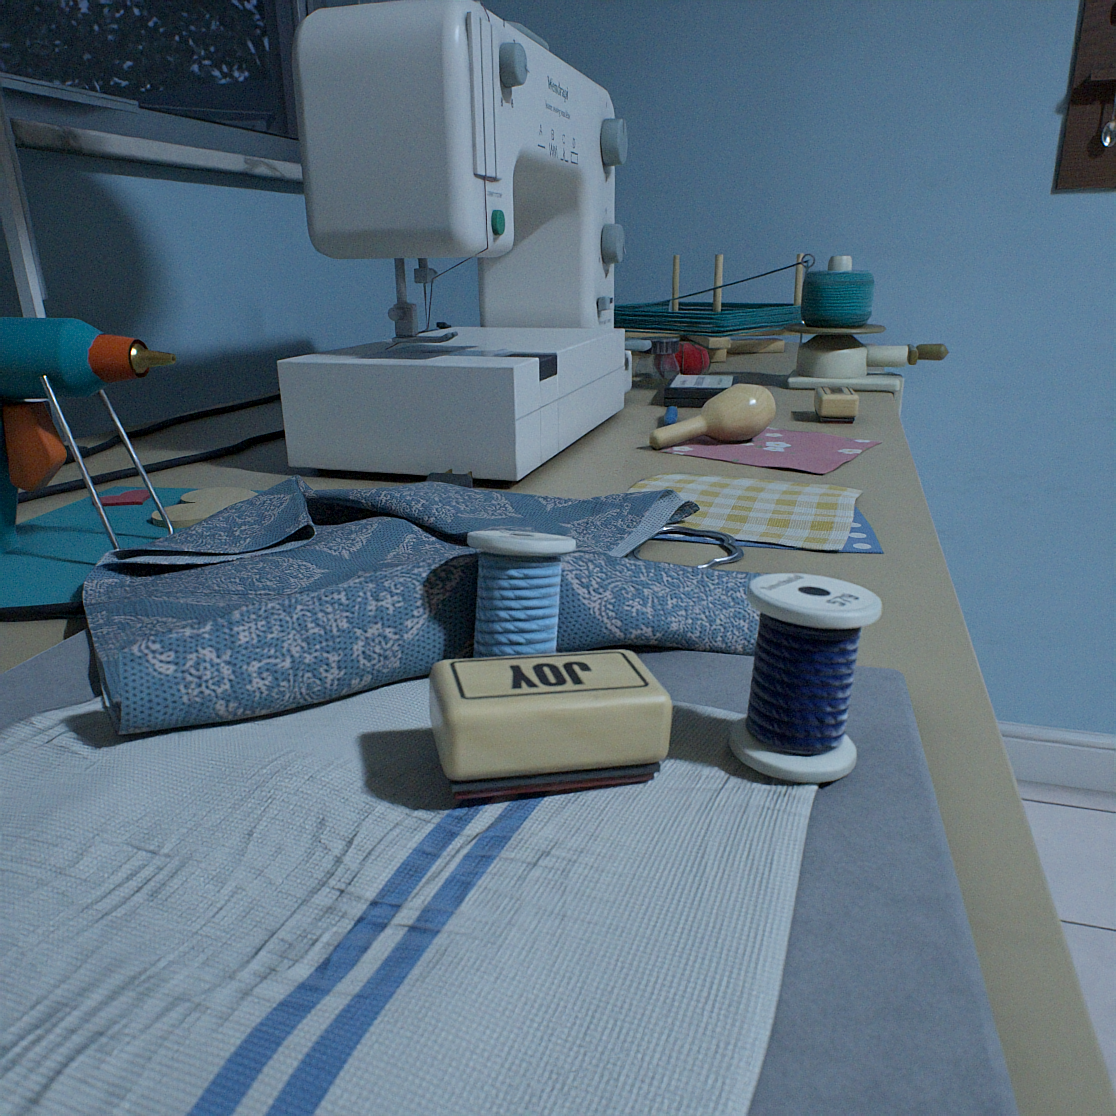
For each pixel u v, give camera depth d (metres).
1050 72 1.279
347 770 0.219
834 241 1.428
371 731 0.242
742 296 1.495
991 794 0.235
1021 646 1.540
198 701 0.234
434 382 0.538
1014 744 1.583
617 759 0.211
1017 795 0.234
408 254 0.539
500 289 0.799
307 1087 0.137
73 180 0.749
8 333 0.390
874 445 0.659
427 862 0.191
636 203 1.497
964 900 0.196
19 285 0.634
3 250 0.692
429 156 0.507
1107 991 1.142
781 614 0.205
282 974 0.160
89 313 0.776
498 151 0.540
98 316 0.786
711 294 1.508
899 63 1.329
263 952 0.166
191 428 0.762
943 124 1.337
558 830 0.201
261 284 1.002
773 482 0.550
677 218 1.486
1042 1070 0.155
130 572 0.389
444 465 0.553
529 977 0.159
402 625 0.259
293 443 0.580
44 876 0.186
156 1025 0.149
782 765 0.214
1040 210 1.335
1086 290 1.350
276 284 1.028
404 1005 0.151
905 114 1.347
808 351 0.933
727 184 1.448
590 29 1.435
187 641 0.236
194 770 0.221
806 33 1.351
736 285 1.492
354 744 0.234
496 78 0.528
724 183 1.449
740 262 1.479
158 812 0.208
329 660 0.250
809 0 1.337
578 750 0.207
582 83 0.700
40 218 0.721
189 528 0.421
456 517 0.441
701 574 0.305
